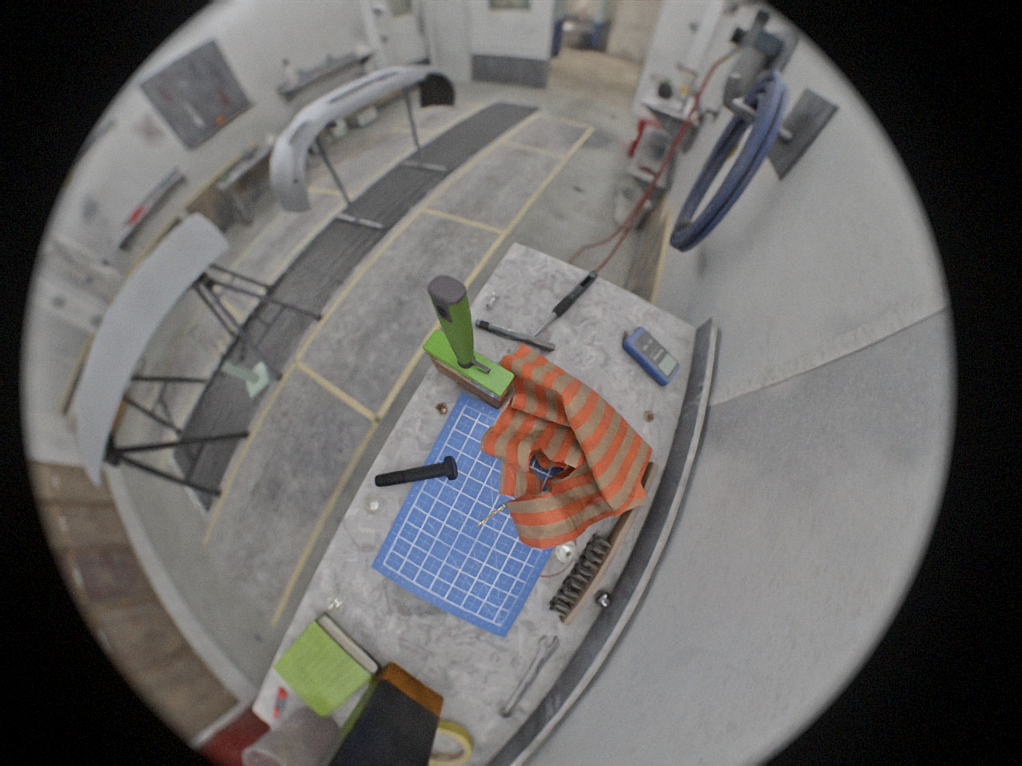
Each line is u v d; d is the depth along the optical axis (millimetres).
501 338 416
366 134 2453
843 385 123
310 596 291
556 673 252
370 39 1807
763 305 268
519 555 312
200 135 1185
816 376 157
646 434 360
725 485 233
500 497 338
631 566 287
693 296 523
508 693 243
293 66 1448
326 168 2201
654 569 271
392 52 2196
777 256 251
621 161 2059
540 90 2897
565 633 274
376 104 2662
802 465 144
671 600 212
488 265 1582
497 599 293
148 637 499
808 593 86
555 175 1929
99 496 826
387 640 273
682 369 391
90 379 469
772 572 125
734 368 301
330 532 1107
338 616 283
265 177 2080
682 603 195
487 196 1825
